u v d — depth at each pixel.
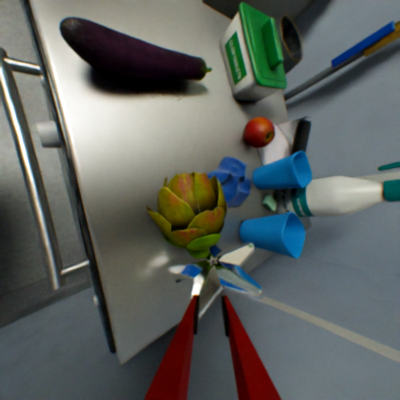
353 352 0.318
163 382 0.057
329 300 0.439
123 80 0.263
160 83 0.299
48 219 0.309
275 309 0.446
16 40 0.918
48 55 0.216
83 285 0.902
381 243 0.496
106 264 0.222
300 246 0.305
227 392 0.298
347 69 0.486
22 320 0.713
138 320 0.235
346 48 0.482
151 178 0.269
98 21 0.253
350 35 0.474
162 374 0.060
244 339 0.080
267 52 0.365
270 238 0.292
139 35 0.287
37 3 0.217
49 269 0.302
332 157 0.541
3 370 0.479
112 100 0.250
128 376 0.366
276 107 0.511
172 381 0.057
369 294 0.435
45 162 0.913
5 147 0.841
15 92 0.308
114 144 0.245
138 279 0.241
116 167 0.242
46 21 0.219
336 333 0.354
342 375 0.290
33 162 0.307
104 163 0.234
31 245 0.848
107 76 0.250
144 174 0.264
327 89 0.523
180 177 0.214
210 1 0.438
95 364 0.416
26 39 0.940
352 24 0.468
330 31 0.501
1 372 0.474
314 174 0.586
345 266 0.560
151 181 0.269
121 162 0.247
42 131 0.244
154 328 0.246
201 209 0.213
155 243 0.261
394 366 0.290
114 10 0.269
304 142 0.406
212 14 0.396
